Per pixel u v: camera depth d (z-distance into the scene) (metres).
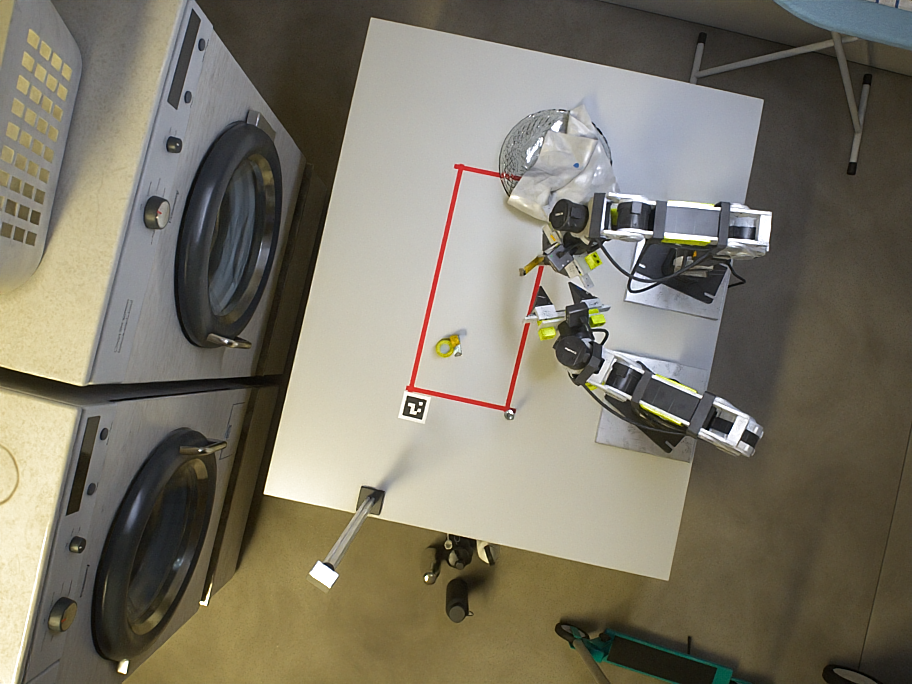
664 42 2.524
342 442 1.752
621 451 1.750
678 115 1.786
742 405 2.468
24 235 1.057
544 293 1.513
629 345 1.761
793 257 2.490
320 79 2.521
